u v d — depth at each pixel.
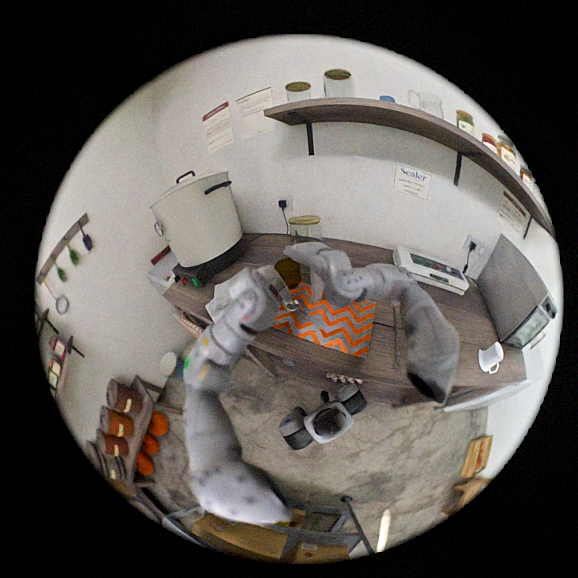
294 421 0.396
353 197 0.539
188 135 0.375
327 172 0.491
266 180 0.596
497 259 0.252
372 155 0.365
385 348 0.339
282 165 0.517
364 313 0.414
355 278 0.223
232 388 1.073
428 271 0.428
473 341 0.274
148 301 0.876
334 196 0.567
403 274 0.242
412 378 0.140
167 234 0.397
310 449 0.727
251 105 0.263
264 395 1.035
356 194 0.523
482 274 0.375
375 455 0.608
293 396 1.022
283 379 1.120
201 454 0.072
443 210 0.376
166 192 0.293
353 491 0.414
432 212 0.414
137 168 0.363
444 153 0.193
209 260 0.532
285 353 0.371
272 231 0.831
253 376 1.146
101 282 0.417
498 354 0.149
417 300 0.185
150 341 0.911
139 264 0.733
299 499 0.411
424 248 0.551
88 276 0.292
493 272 0.289
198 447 0.079
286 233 0.772
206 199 0.382
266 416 0.919
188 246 0.448
